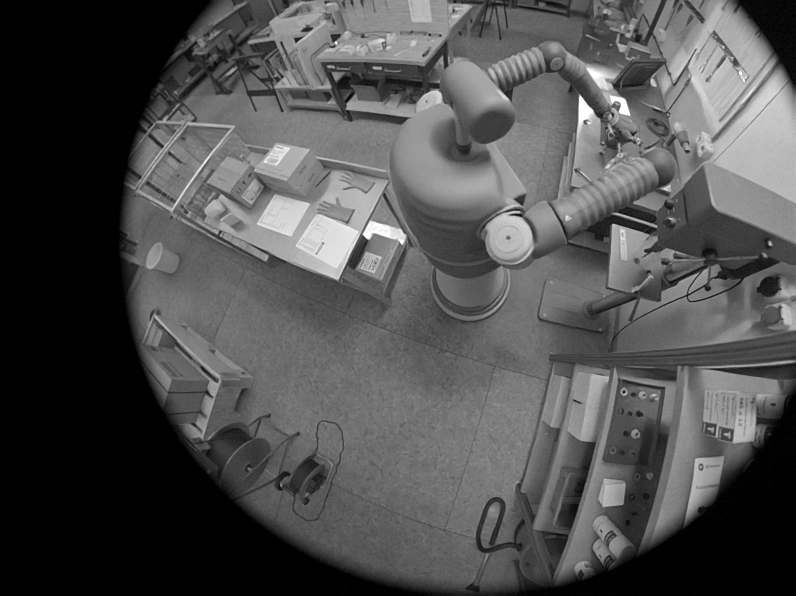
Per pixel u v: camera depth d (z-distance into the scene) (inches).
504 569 42.89
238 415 57.33
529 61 29.10
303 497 44.43
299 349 68.40
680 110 57.55
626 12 96.26
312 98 110.22
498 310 73.92
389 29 84.80
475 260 32.26
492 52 134.41
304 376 65.10
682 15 55.21
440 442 58.86
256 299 74.61
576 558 21.90
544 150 99.98
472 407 62.80
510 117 20.77
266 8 190.98
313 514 47.91
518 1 164.20
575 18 163.58
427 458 56.98
